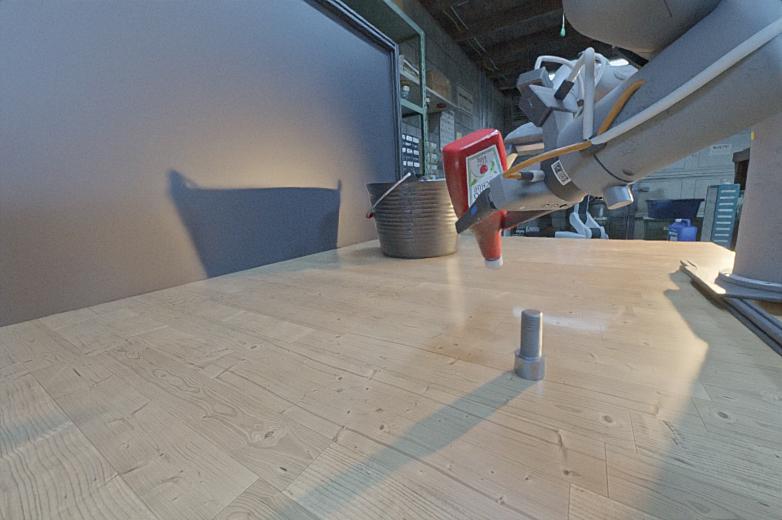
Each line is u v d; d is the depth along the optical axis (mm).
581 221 3879
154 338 420
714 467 194
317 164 1029
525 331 292
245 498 187
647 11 182
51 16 511
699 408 246
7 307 490
